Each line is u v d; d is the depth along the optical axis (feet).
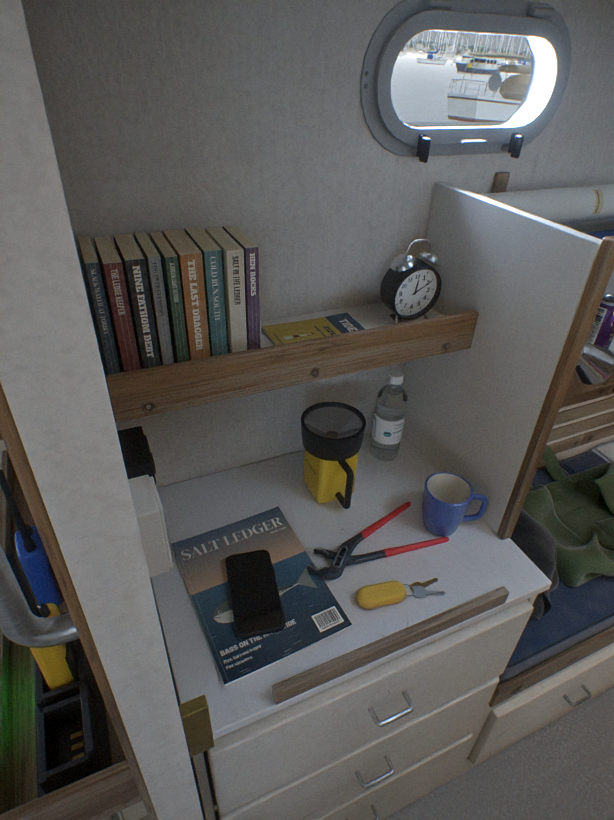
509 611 2.919
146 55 2.141
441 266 3.119
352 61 2.486
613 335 3.856
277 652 2.488
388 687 2.682
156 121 2.282
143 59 2.144
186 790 2.034
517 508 2.987
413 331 2.768
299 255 2.921
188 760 1.907
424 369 3.508
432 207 3.081
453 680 3.034
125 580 1.270
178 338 2.382
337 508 3.297
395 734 3.119
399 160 2.863
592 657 4.298
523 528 3.992
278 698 2.280
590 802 4.467
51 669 2.169
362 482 3.501
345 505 3.195
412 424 3.794
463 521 3.251
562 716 5.037
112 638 1.365
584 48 2.968
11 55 0.670
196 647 2.510
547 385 2.570
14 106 0.698
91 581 1.224
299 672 2.432
